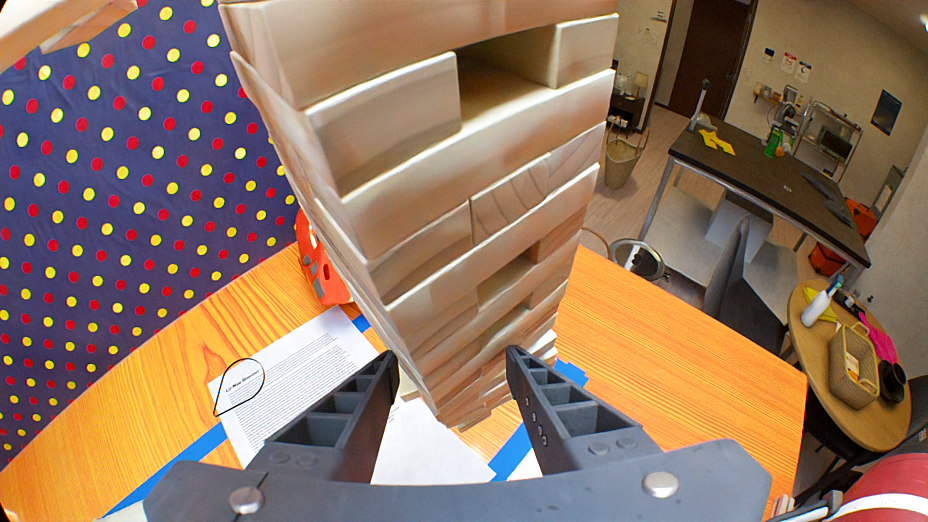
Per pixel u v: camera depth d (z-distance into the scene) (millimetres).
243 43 52
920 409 500
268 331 583
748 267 1839
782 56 2288
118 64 290
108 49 262
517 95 69
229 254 629
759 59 2482
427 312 85
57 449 277
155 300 512
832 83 2024
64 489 232
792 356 1596
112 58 276
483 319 112
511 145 70
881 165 1944
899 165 1762
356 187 52
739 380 545
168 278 524
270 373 521
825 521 105
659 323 649
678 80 4536
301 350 562
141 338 502
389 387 127
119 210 393
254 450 419
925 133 686
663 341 616
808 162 2609
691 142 1562
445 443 469
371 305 96
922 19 629
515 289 115
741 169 1404
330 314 625
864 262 968
